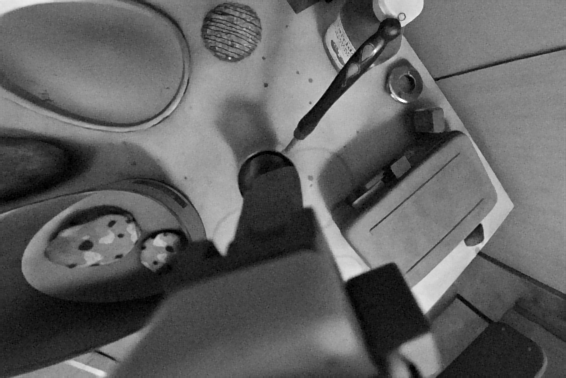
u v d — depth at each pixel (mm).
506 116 430
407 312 80
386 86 440
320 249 74
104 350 278
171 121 300
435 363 81
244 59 341
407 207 371
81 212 259
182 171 309
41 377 253
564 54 273
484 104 451
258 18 343
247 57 343
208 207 327
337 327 51
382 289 90
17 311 239
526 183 521
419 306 82
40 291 252
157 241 285
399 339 71
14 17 238
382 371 72
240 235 98
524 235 700
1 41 236
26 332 233
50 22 245
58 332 239
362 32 272
